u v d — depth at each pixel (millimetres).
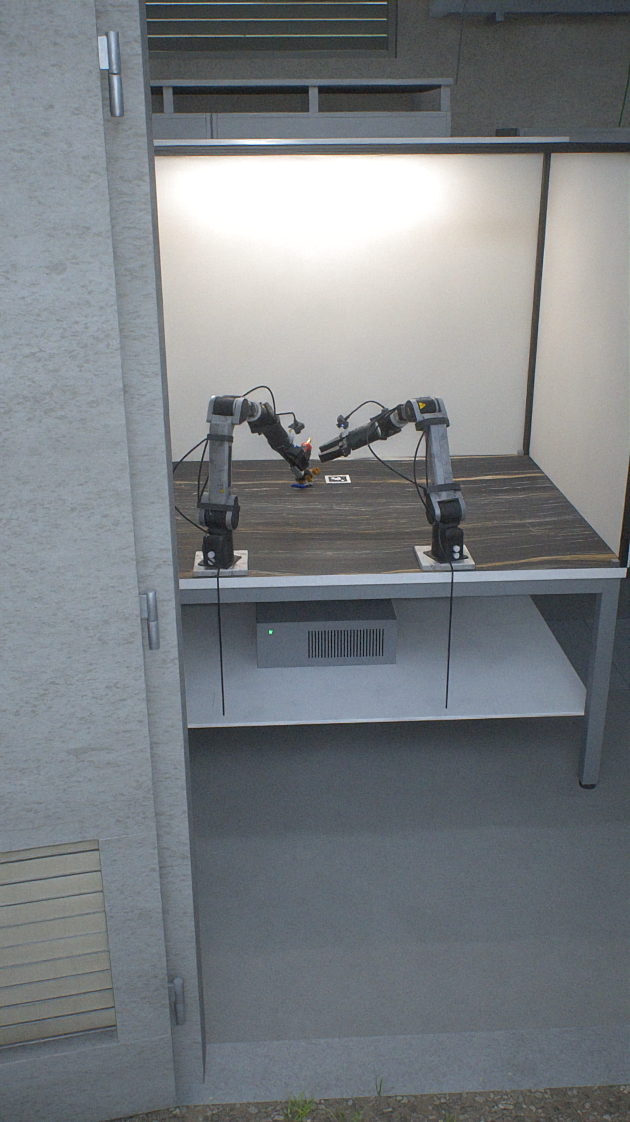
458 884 2681
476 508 3256
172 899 1947
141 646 1684
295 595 2792
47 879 1916
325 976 2389
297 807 2996
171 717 1804
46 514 1571
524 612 3662
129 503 1594
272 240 3493
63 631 1645
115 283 1474
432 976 2387
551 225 3433
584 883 2681
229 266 3517
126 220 1500
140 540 1681
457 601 3754
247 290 3549
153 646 1709
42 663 1657
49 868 1907
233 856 2792
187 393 3669
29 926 1953
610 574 2804
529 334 3652
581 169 3103
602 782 3101
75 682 1681
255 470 3649
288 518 3182
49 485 1556
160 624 1738
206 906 2611
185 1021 2057
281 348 3627
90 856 1902
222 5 4026
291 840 2855
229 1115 2053
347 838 2861
